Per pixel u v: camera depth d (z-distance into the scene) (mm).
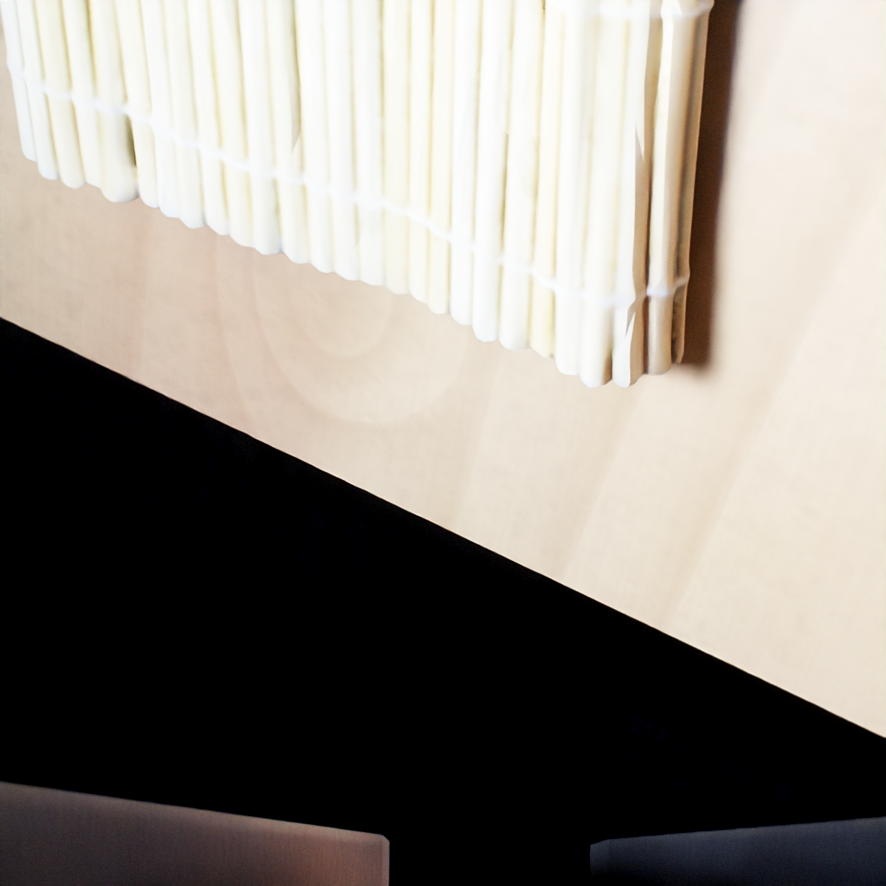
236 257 447
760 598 444
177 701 2258
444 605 1985
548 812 2109
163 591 2151
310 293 445
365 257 414
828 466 415
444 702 2072
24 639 2306
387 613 2027
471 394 443
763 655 454
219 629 2151
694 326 408
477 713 1383
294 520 2001
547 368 430
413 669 2061
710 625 455
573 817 1357
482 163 387
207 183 418
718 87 373
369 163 400
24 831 69
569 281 393
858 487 415
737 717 1399
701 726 1398
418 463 462
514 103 378
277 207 416
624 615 1434
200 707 2247
